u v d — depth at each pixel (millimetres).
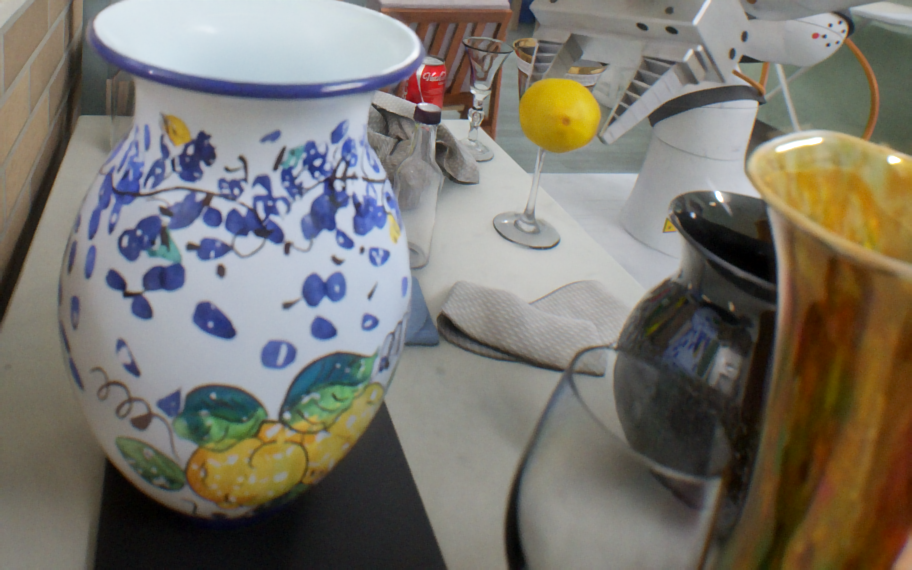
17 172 665
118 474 414
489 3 2596
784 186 306
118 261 328
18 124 660
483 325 575
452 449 462
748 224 470
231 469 322
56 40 851
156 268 318
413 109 855
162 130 336
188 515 385
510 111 3484
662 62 440
